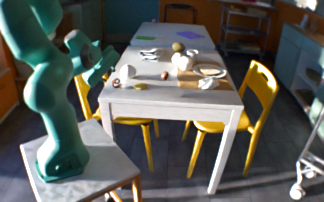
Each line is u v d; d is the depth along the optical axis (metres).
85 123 0.966
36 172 0.694
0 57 1.931
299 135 2.012
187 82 1.220
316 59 2.005
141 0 3.667
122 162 0.788
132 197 1.401
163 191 1.462
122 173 0.744
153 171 1.601
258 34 3.455
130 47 1.681
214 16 3.828
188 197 1.425
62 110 0.599
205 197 1.426
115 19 3.858
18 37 0.470
